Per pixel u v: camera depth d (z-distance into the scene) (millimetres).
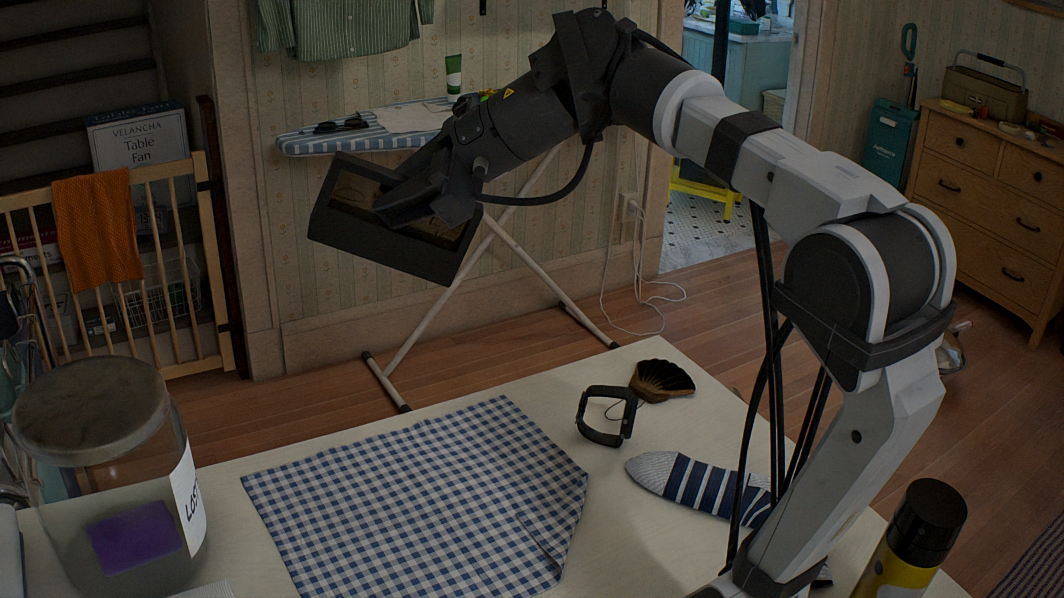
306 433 2282
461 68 2298
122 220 2145
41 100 3336
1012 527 1556
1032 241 2184
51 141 3310
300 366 2558
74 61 3437
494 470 838
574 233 2750
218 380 2547
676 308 2767
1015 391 2063
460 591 691
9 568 676
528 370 2492
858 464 333
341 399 2421
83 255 2141
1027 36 2263
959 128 2431
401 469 851
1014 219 2253
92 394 665
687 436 855
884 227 316
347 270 2480
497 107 547
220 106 2078
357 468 857
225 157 2150
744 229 3344
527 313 2808
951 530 453
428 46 2229
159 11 3110
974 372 2198
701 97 431
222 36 1991
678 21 2476
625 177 2721
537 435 883
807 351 2441
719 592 433
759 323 2629
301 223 2348
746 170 386
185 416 2381
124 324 2512
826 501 358
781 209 360
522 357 2561
